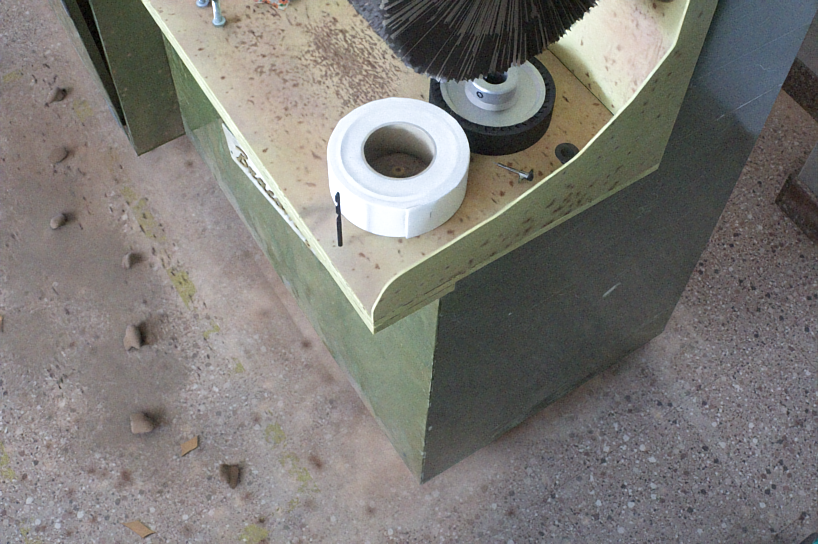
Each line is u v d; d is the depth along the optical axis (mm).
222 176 1867
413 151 1101
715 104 1134
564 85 1179
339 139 1052
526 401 1597
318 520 1638
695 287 1911
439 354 1218
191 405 1747
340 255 1036
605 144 995
